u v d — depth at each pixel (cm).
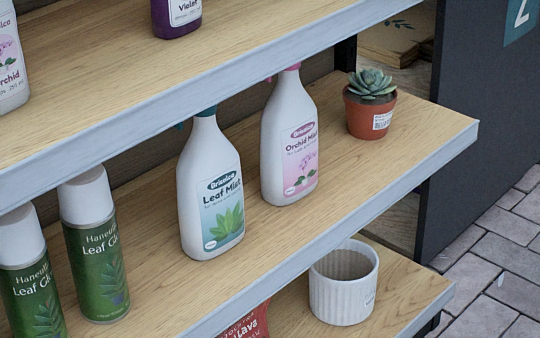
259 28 90.8
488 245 188.7
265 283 103.9
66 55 86.5
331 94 144.6
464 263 183.5
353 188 119.6
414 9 184.2
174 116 80.2
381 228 177.5
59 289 101.9
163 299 100.2
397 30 174.0
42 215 112.9
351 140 131.1
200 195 100.4
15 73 74.5
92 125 73.1
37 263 83.6
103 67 83.5
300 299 153.4
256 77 87.5
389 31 173.6
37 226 83.1
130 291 101.5
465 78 152.1
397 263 161.5
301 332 145.9
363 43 169.8
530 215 198.1
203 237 103.8
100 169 88.1
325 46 94.5
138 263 106.2
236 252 107.7
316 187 120.1
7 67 73.5
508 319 167.2
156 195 119.4
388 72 164.8
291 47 90.1
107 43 88.7
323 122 136.2
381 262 161.9
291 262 106.8
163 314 97.8
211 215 102.6
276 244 109.0
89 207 87.2
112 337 94.5
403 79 162.1
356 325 146.9
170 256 107.3
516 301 171.9
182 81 80.2
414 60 168.9
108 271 92.5
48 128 73.1
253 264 105.6
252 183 121.4
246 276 103.6
